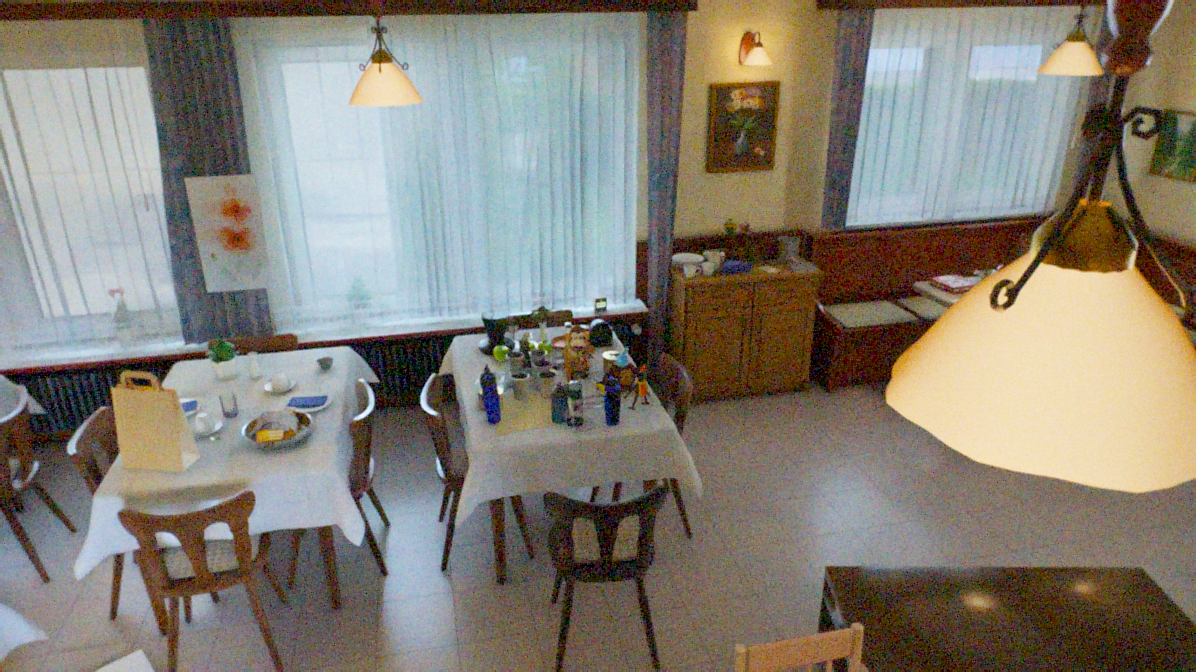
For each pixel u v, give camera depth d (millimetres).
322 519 3259
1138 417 679
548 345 4166
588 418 3576
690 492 4366
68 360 4592
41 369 4525
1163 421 682
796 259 5231
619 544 3188
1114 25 674
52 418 4709
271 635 3192
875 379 5572
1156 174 5437
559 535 2993
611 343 4355
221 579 3051
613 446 3458
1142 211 5587
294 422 3434
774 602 3564
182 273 4583
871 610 2879
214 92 4265
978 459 713
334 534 4052
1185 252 5221
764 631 3402
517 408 3668
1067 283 720
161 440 3174
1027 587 2983
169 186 4397
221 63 4222
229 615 3523
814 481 4453
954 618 2838
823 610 3187
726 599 3585
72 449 3250
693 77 4983
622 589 3653
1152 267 5467
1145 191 5550
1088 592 2955
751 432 4963
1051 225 742
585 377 3943
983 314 759
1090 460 679
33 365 4532
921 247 5720
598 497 4331
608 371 3792
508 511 4220
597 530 2940
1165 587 3629
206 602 3601
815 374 5614
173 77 4201
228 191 4408
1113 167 5785
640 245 5291
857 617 2847
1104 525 4058
